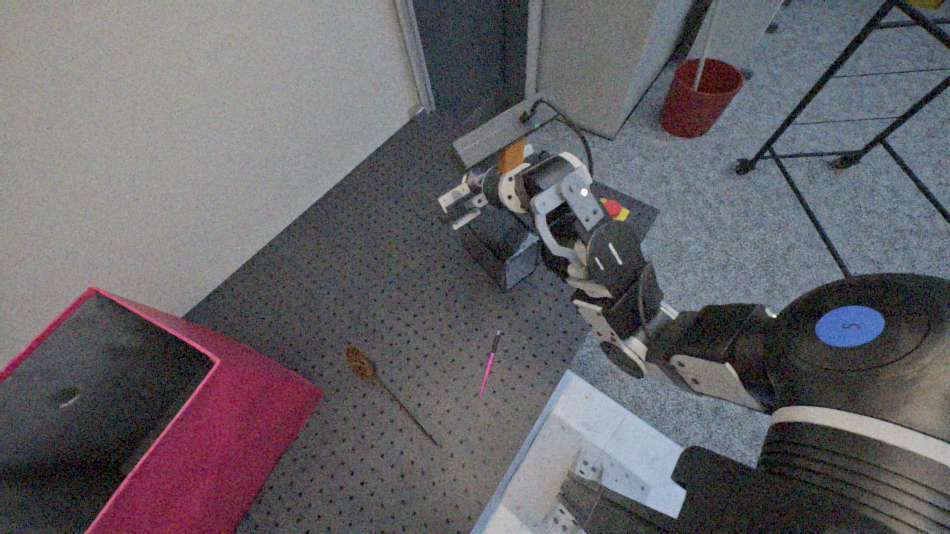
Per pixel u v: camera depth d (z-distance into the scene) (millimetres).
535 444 785
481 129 325
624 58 1543
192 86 585
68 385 508
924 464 141
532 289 741
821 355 189
